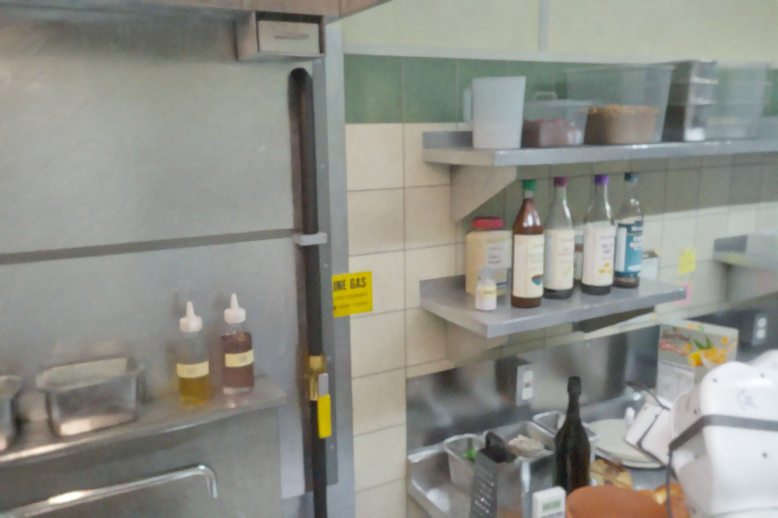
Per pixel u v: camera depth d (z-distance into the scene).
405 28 1.474
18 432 1.185
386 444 1.641
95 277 1.238
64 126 1.172
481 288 1.458
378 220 1.524
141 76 1.217
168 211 1.279
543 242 1.471
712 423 0.838
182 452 1.311
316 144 1.397
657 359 2.074
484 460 1.424
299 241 1.373
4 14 1.105
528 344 1.810
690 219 2.037
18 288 1.181
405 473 1.684
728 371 0.873
